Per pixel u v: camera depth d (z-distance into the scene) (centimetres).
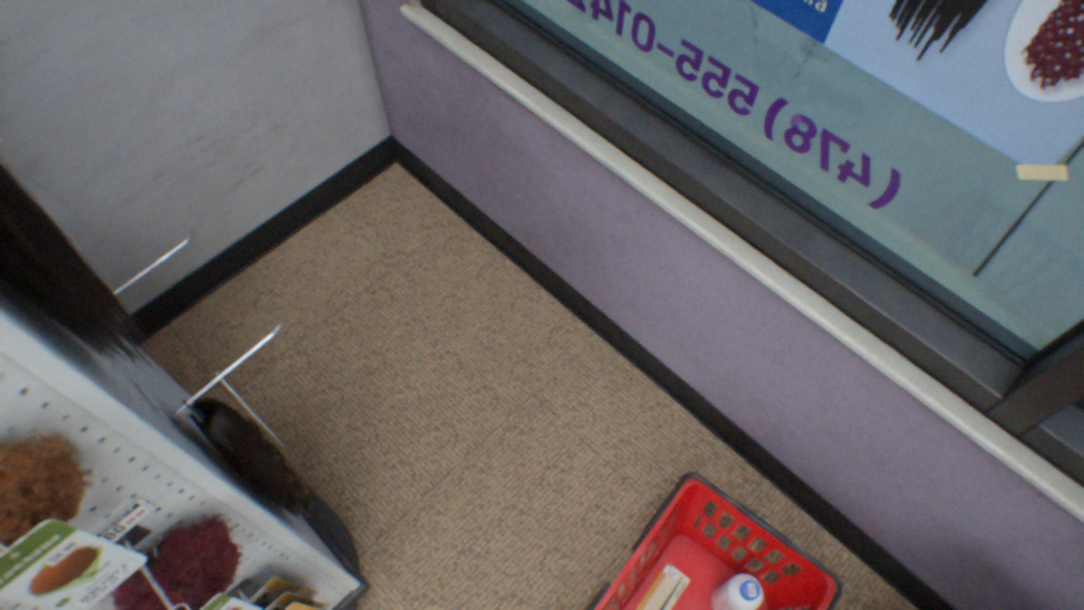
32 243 49.0
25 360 47.7
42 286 51.1
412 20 144.5
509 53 133.6
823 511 152.5
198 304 182.0
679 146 120.9
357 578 136.5
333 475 161.1
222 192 166.1
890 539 140.6
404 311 181.4
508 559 152.7
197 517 77.5
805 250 111.0
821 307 111.9
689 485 138.4
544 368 174.1
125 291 163.8
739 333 132.9
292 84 161.1
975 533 119.4
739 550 153.9
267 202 178.7
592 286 165.4
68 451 52.8
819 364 121.1
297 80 161.5
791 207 114.6
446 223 194.5
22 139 125.7
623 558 153.0
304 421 167.2
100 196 143.8
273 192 178.0
